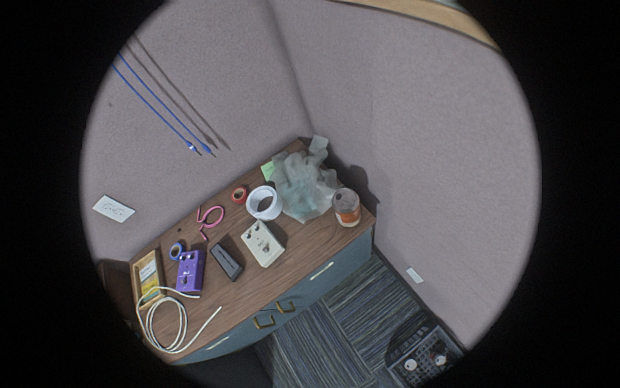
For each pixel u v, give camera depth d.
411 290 1.000
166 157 0.549
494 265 0.314
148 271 0.623
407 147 0.355
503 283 0.310
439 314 0.828
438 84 0.223
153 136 0.491
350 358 0.978
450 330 0.815
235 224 0.640
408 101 0.285
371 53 0.285
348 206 0.449
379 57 0.277
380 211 0.705
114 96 0.378
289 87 0.625
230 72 0.500
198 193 0.699
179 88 0.456
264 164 0.739
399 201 0.522
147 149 0.502
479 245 0.328
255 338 0.849
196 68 0.449
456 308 0.599
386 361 0.855
